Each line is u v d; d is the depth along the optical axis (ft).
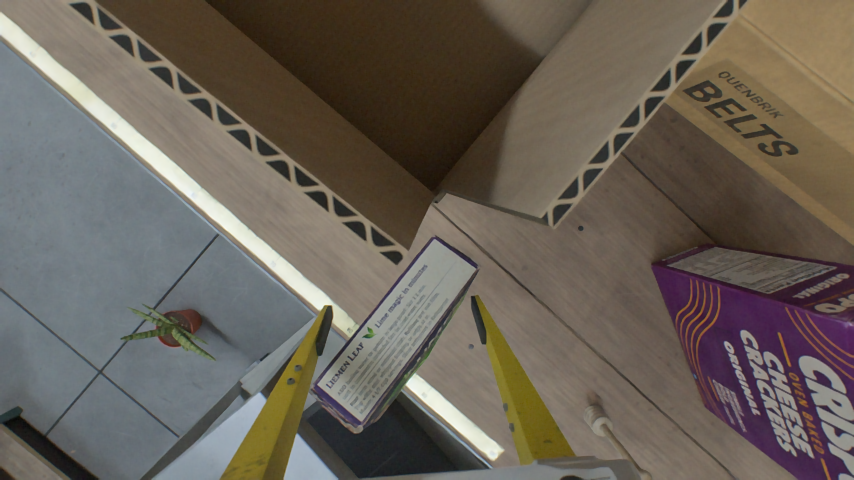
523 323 1.472
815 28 0.920
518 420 0.426
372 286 1.459
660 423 1.504
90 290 4.371
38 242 4.328
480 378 1.487
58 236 4.324
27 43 1.387
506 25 1.377
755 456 1.516
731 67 1.071
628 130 0.244
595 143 0.251
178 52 0.257
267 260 1.449
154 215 4.312
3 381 4.445
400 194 0.426
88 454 4.514
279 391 0.486
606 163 0.245
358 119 1.399
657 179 1.434
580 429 1.504
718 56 1.068
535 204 0.266
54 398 4.462
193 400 4.471
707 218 1.446
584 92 0.360
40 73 1.396
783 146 1.215
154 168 1.423
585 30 0.593
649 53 0.283
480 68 1.387
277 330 4.414
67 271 4.354
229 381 4.456
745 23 0.934
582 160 0.250
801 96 1.012
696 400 1.498
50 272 4.354
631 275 1.460
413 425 3.621
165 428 4.494
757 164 1.381
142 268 4.355
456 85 1.391
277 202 1.434
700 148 1.427
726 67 1.082
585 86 0.372
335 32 1.378
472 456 3.776
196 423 3.045
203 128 1.413
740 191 1.439
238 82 0.312
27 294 4.371
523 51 1.384
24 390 4.454
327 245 1.447
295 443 1.831
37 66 1.394
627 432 1.506
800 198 1.397
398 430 3.408
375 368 0.608
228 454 1.833
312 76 1.388
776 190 1.439
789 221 1.448
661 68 0.245
